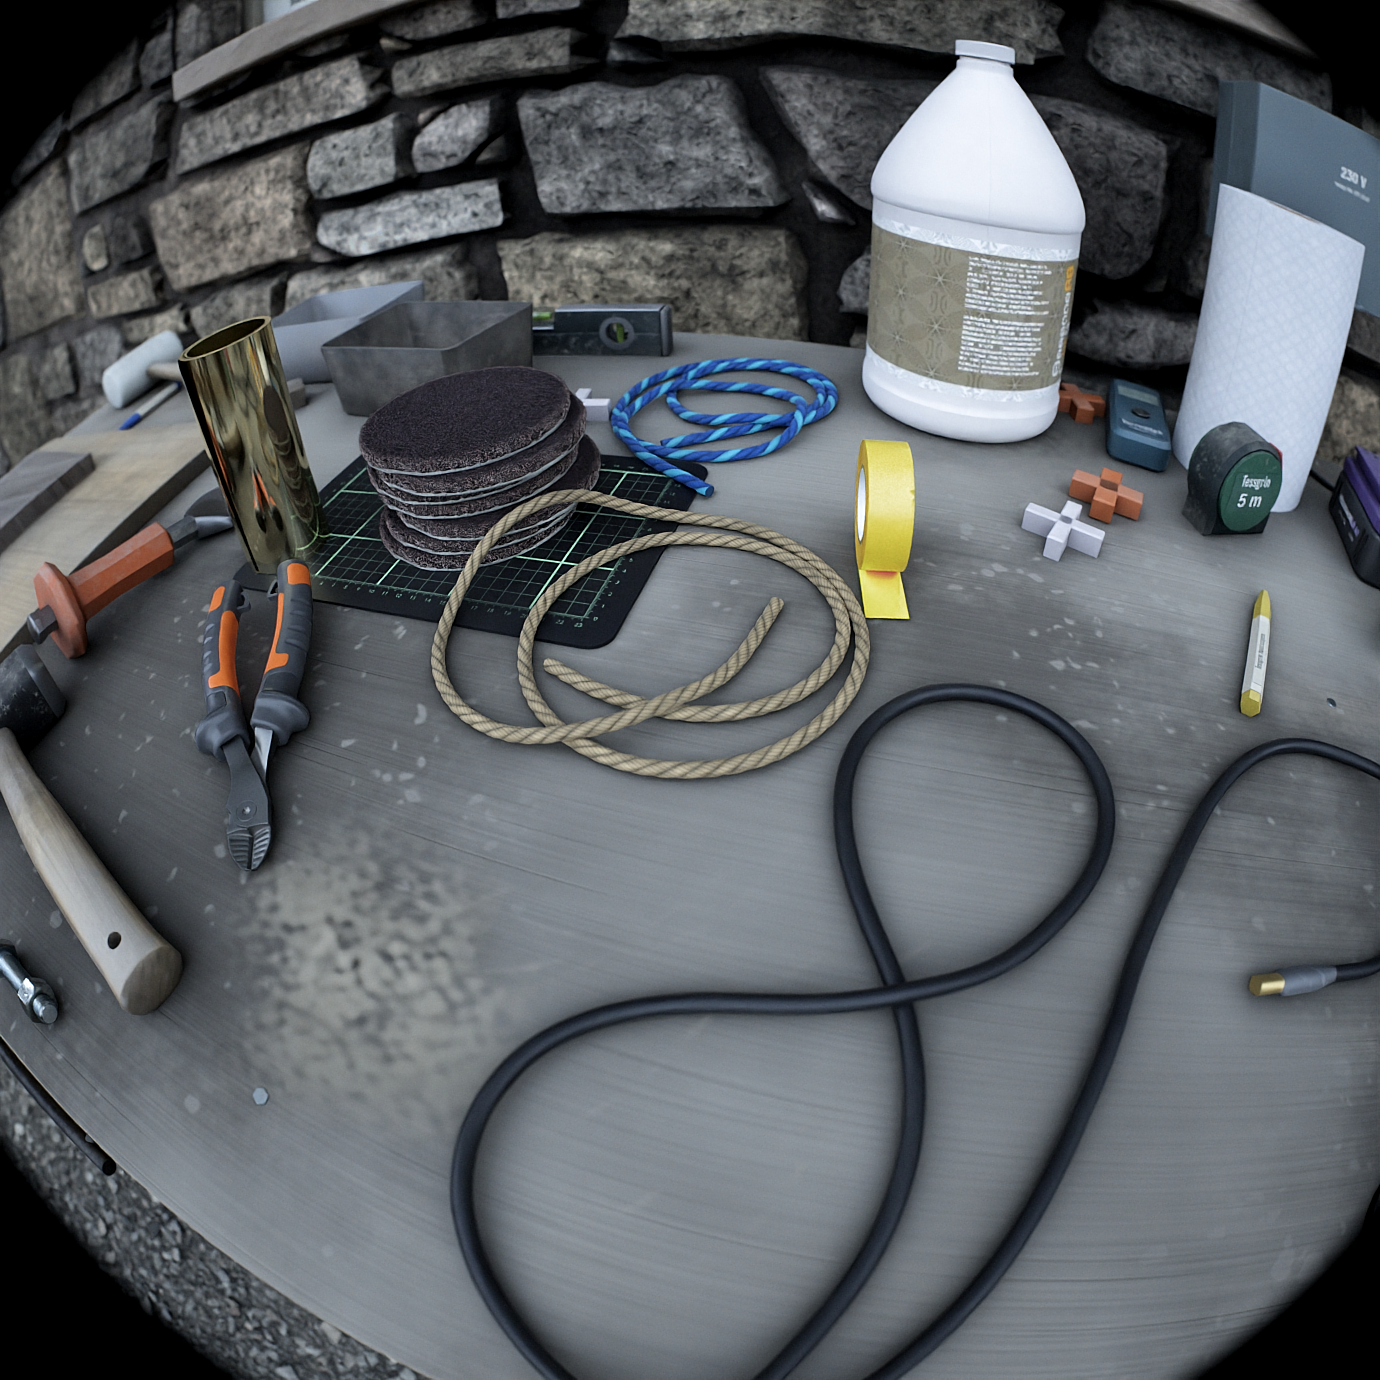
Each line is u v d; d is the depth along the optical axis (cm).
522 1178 19.9
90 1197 66.5
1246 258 37.7
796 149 65.6
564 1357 15.3
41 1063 19.5
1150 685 34.6
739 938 26.5
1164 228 58.3
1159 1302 14.6
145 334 96.4
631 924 26.9
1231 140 42.1
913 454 50.9
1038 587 40.3
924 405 51.0
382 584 41.6
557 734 31.8
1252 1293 13.6
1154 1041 22.0
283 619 36.0
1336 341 37.1
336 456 54.7
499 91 65.9
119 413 73.4
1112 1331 14.3
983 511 45.7
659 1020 24.2
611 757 31.6
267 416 37.4
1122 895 26.5
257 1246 16.6
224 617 36.3
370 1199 18.8
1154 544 43.5
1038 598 39.6
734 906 27.4
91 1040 21.0
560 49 57.9
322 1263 16.7
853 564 41.9
